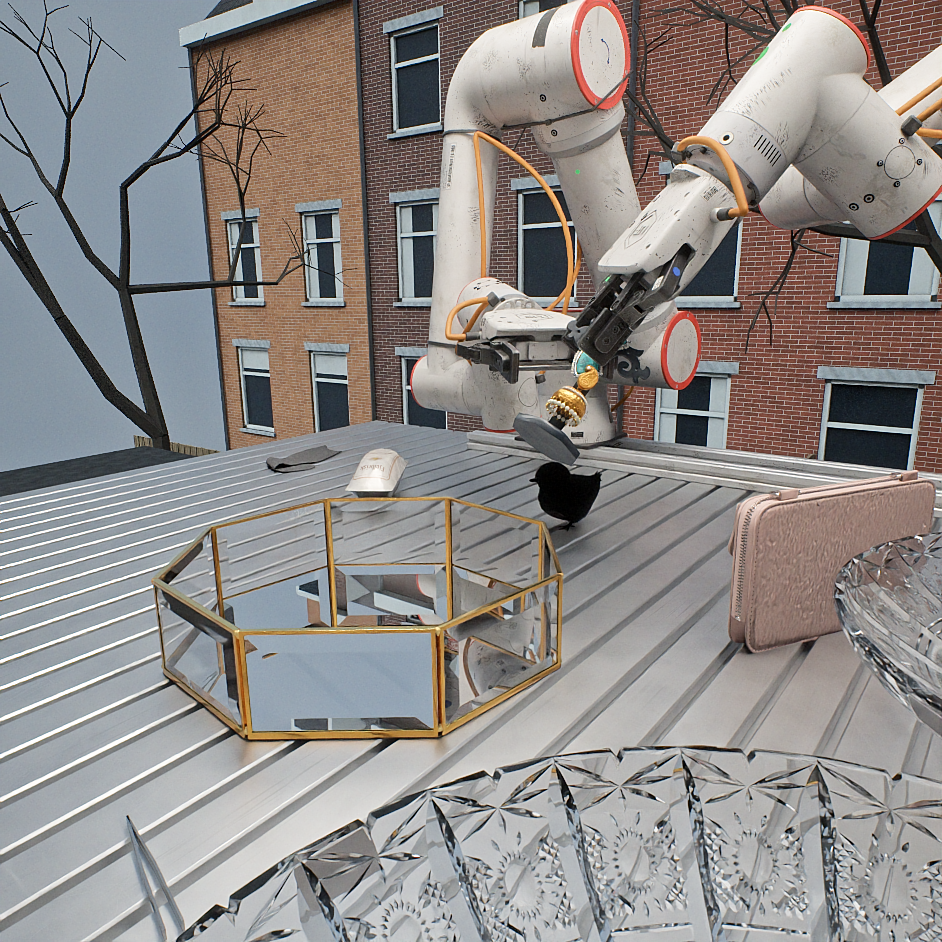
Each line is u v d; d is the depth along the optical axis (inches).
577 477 35.36
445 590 27.79
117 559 32.06
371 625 24.97
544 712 20.10
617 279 26.61
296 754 18.43
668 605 26.73
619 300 24.80
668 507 38.57
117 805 16.70
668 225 23.87
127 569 30.88
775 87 23.80
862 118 24.04
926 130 26.62
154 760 18.28
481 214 37.72
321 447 51.92
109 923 13.62
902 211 25.07
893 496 24.15
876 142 24.24
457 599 26.97
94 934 13.41
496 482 44.05
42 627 25.99
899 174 24.54
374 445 54.85
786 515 22.43
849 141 24.29
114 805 16.71
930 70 28.11
